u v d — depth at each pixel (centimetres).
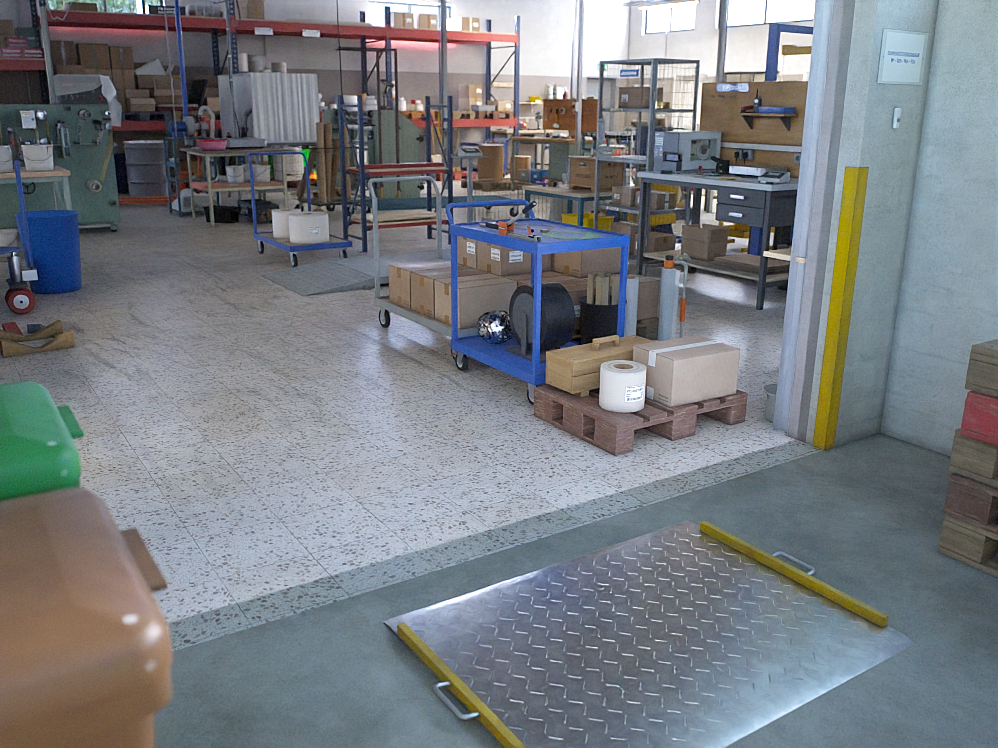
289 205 1275.2
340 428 403.0
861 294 368.8
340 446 381.9
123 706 94.9
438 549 294.4
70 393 447.8
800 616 255.4
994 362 268.6
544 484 345.5
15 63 1265.0
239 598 263.9
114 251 875.1
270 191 1270.2
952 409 371.6
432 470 357.8
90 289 696.9
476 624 250.6
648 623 251.6
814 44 356.4
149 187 1308.0
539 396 414.4
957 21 344.4
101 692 92.7
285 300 662.4
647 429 403.3
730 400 405.5
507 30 1822.4
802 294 379.3
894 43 339.7
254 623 251.3
